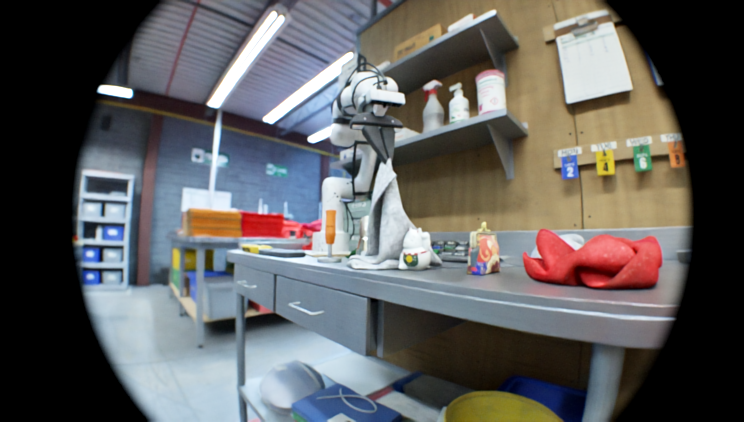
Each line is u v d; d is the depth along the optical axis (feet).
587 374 2.657
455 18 4.218
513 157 3.473
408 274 1.595
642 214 2.444
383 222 1.896
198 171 16.584
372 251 2.044
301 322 2.187
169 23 9.326
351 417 2.488
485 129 3.216
